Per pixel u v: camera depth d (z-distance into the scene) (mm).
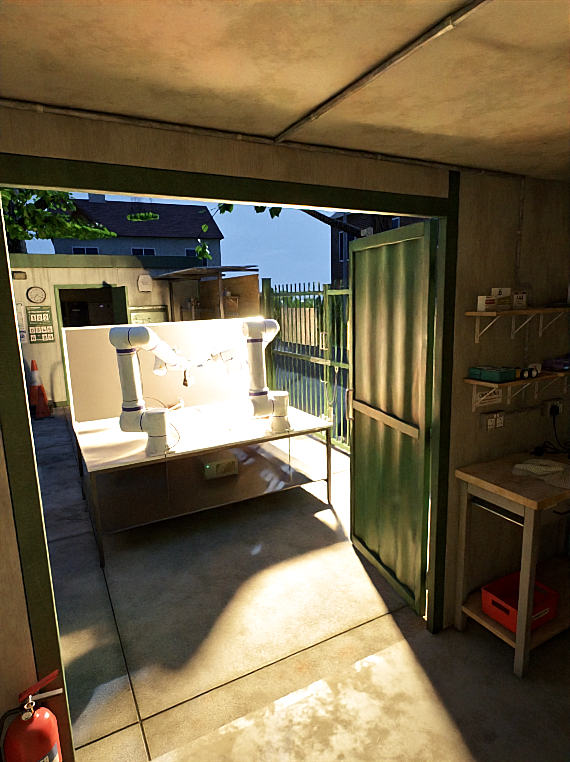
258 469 4208
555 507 2048
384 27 953
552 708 1977
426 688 2095
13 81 1139
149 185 1442
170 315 8646
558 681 2113
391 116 1432
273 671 2217
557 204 2383
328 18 916
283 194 1658
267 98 1277
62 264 7637
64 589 2896
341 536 3440
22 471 1392
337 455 5182
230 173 1558
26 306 7518
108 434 3735
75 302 9950
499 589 2410
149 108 1322
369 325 2831
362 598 2731
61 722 1561
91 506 3542
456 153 1833
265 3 864
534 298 2408
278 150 1626
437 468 2258
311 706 2019
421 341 2325
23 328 7545
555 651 2288
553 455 2458
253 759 1795
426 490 2397
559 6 898
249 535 3492
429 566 2385
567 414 2706
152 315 8483
